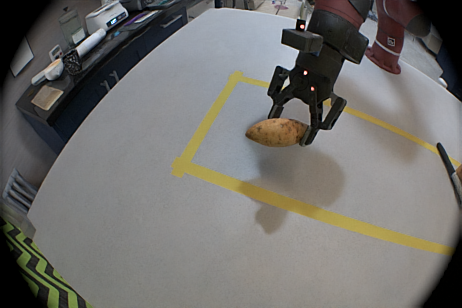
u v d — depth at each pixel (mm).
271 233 391
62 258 342
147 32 893
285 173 459
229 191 440
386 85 643
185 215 413
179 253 372
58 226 384
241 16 921
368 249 357
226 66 666
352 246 365
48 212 401
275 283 339
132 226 398
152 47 981
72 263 340
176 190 442
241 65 668
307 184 443
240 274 351
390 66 698
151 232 393
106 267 347
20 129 710
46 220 388
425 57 2777
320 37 246
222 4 2419
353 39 265
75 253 354
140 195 436
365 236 373
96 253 361
